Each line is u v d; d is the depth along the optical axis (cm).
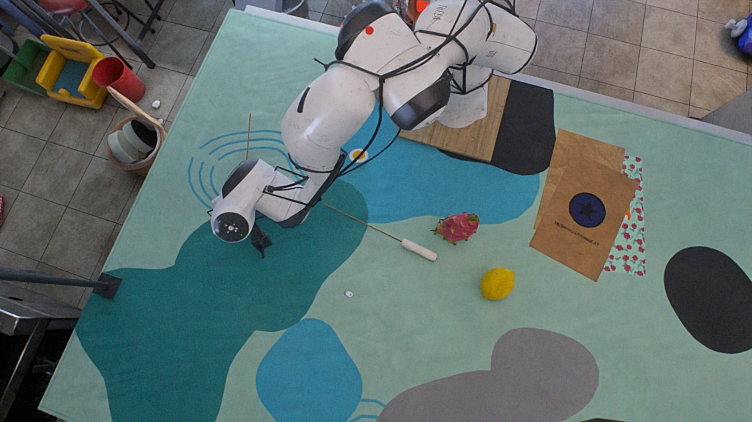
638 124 115.1
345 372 99.2
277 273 106.2
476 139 113.7
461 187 111.3
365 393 97.7
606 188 109.8
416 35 60.7
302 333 101.9
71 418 97.7
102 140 208.6
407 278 105.0
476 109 109.3
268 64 123.6
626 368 97.6
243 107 119.8
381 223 109.1
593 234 106.5
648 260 104.6
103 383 99.7
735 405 94.6
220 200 82.2
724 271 103.3
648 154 112.6
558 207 108.8
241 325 102.8
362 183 112.4
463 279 104.5
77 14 231.4
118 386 99.5
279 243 108.4
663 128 114.6
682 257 104.5
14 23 231.1
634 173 111.0
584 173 111.1
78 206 199.0
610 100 117.7
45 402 98.8
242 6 173.5
